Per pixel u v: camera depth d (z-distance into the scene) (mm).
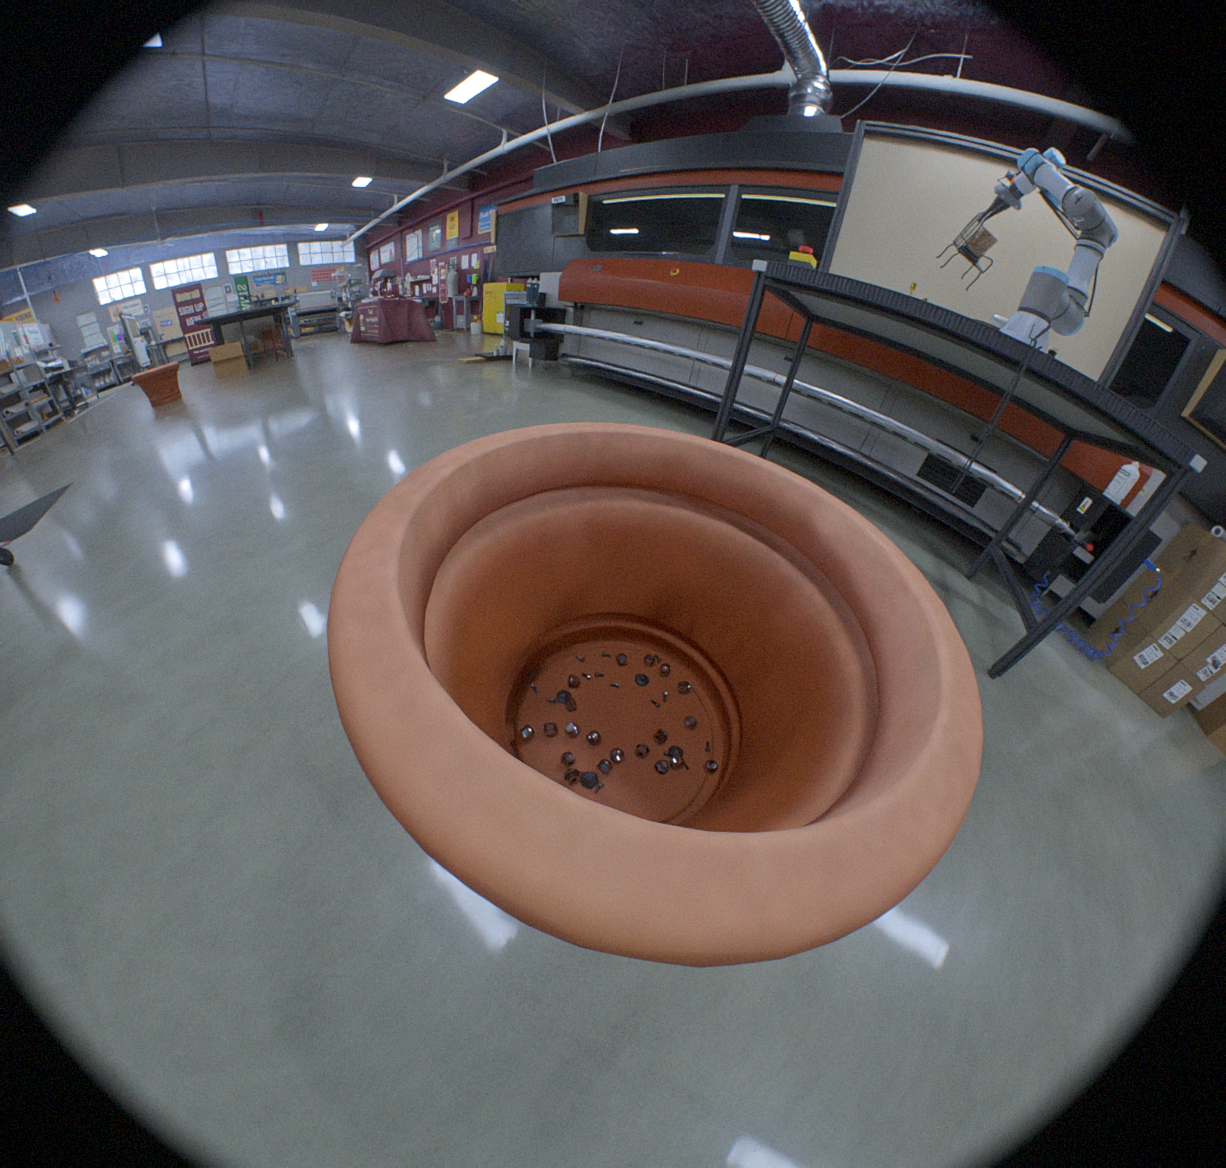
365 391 2197
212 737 429
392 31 967
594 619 680
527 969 311
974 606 1051
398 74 1780
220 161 2111
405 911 337
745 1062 226
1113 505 643
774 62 1360
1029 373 443
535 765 512
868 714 298
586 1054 239
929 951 296
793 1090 190
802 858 111
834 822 124
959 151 485
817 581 452
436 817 116
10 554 493
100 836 236
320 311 8217
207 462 1217
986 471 1076
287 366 3498
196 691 477
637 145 1789
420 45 1198
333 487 1093
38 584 504
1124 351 423
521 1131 162
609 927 96
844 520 380
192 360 5537
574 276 2246
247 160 2382
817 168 1062
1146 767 457
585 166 2133
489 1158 132
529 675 627
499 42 1474
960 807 125
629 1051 244
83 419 2383
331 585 748
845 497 1632
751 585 532
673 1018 275
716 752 567
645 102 2041
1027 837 402
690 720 593
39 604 461
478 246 5962
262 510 949
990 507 1338
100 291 3773
